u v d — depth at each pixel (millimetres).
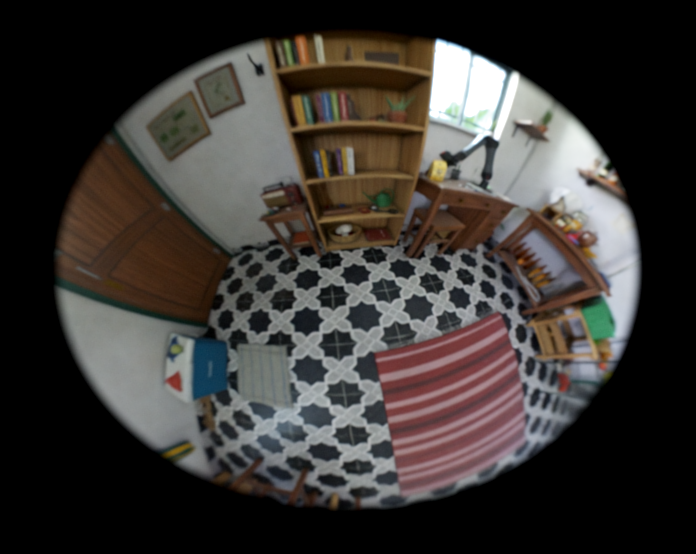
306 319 834
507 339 518
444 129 353
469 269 978
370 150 570
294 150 394
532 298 523
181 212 582
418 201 993
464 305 783
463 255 1088
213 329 758
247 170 570
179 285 601
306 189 618
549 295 450
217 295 980
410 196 707
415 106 210
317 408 433
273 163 579
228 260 1236
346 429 322
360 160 641
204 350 469
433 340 664
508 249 893
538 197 393
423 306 828
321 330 782
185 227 659
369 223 1221
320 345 719
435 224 749
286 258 1210
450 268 1006
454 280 928
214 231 979
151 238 363
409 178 584
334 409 430
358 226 1134
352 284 987
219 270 1084
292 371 602
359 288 961
